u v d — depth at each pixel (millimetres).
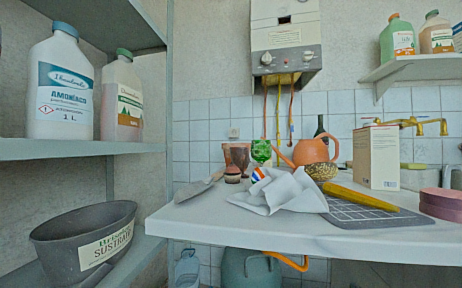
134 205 394
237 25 804
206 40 841
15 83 280
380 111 665
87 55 421
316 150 507
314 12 520
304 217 207
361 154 372
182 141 869
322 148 509
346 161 674
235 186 377
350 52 691
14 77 279
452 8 597
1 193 262
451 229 160
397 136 311
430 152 622
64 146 181
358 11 682
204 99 842
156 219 205
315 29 519
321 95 718
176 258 876
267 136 771
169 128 423
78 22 342
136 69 616
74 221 342
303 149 528
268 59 524
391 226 172
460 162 597
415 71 553
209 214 220
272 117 766
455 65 492
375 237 155
